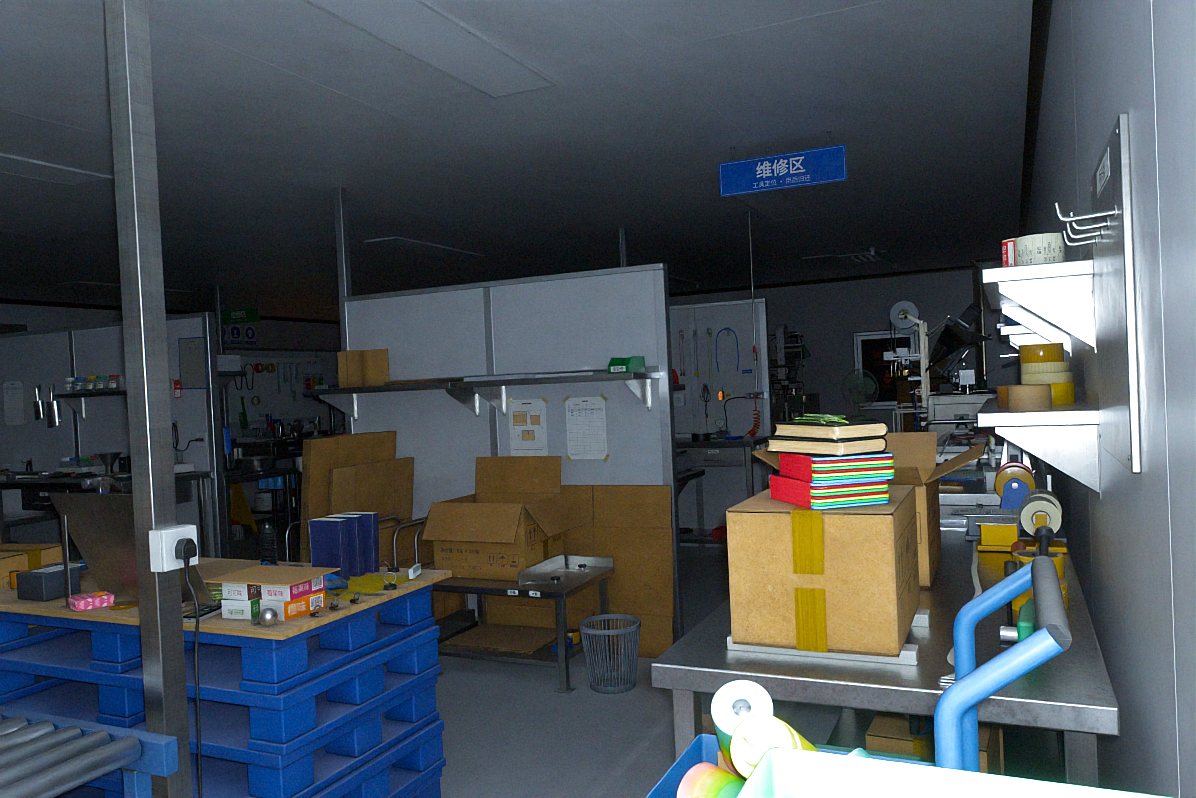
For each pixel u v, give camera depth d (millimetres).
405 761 2564
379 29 2757
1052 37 2748
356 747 2320
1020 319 2512
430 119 3717
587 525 4200
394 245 6751
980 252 8857
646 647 4041
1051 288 1783
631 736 3148
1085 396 1994
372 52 2962
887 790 471
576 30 2859
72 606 2367
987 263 9412
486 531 3813
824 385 10687
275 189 4820
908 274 10238
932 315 10148
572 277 4246
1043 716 1193
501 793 2751
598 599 4155
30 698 2573
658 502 4055
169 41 2795
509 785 2804
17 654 2533
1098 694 1204
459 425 4548
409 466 4611
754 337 6104
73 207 5021
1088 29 1650
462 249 7149
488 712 3449
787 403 10129
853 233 7275
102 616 2286
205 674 2263
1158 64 940
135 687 2273
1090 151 1701
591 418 4230
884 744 2027
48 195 4714
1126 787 1504
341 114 3596
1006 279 1763
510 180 4868
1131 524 1306
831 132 4185
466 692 3690
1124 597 1428
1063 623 691
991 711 1220
